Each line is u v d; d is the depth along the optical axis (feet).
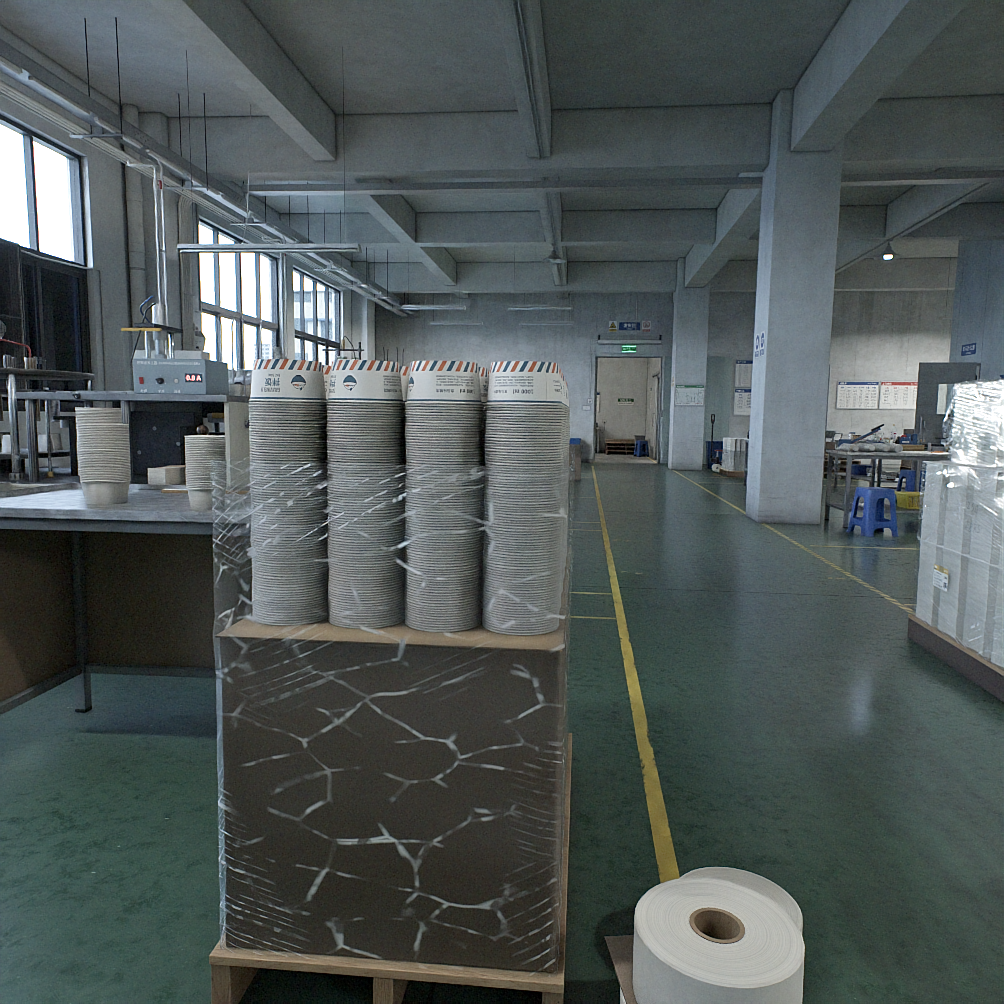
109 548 9.422
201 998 4.973
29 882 6.170
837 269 48.960
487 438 4.708
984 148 26.905
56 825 7.001
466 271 56.246
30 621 8.714
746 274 54.333
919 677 11.322
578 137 28.187
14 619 8.471
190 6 18.485
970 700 10.436
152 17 22.222
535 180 31.179
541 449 4.604
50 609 9.031
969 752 8.805
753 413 28.964
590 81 25.810
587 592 16.386
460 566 4.735
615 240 41.701
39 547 8.822
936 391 43.032
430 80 25.905
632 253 52.519
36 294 24.980
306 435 4.771
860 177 28.327
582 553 21.060
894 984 5.191
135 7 21.708
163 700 9.995
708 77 25.435
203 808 7.303
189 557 9.332
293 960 4.734
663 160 27.975
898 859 6.642
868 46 19.334
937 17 17.707
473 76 25.550
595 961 5.335
